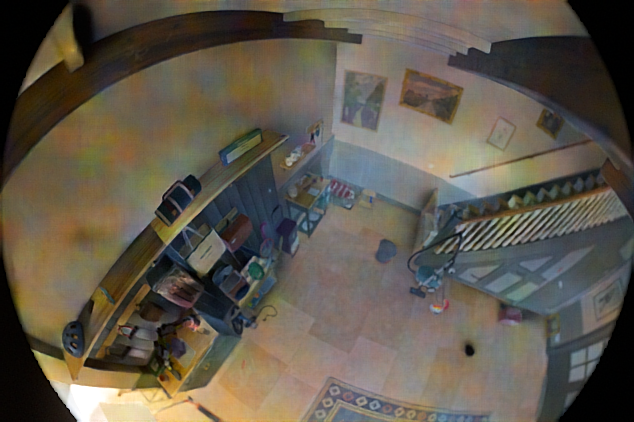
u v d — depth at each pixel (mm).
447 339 1795
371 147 2955
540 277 1306
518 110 1255
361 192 3700
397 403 1302
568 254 853
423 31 784
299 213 3179
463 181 2398
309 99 2083
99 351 422
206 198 1046
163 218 809
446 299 2208
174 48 409
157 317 949
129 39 234
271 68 1327
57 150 228
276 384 1527
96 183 491
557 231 924
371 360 1747
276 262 2385
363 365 1710
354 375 1627
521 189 1756
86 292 444
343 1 497
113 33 166
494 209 2155
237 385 1449
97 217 529
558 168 1146
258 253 2244
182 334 1211
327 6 603
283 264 2648
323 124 2583
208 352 1184
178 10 288
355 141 3033
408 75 1880
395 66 1893
